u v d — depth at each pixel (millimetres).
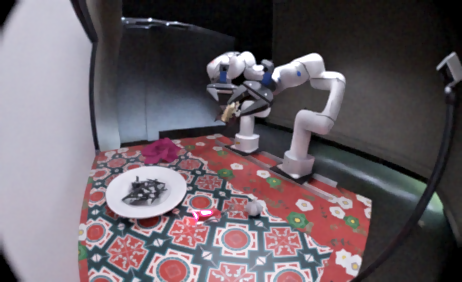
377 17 671
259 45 3934
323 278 187
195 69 4288
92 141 606
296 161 587
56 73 178
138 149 800
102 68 1066
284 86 450
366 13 762
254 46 4094
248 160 790
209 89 506
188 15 2462
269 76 415
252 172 673
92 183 413
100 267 152
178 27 3607
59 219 140
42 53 88
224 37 4479
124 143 2974
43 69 111
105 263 169
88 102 548
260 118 4490
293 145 611
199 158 773
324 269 209
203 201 456
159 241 282
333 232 317
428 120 500
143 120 3196
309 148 3666
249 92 465
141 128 3216
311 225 359
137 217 293
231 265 248
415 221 55
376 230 918
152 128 3260
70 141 307
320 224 357
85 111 498
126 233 273
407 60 577
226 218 392
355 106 1259
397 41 597
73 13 149
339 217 372
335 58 1321
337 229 324
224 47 4617
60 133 235
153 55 2732
